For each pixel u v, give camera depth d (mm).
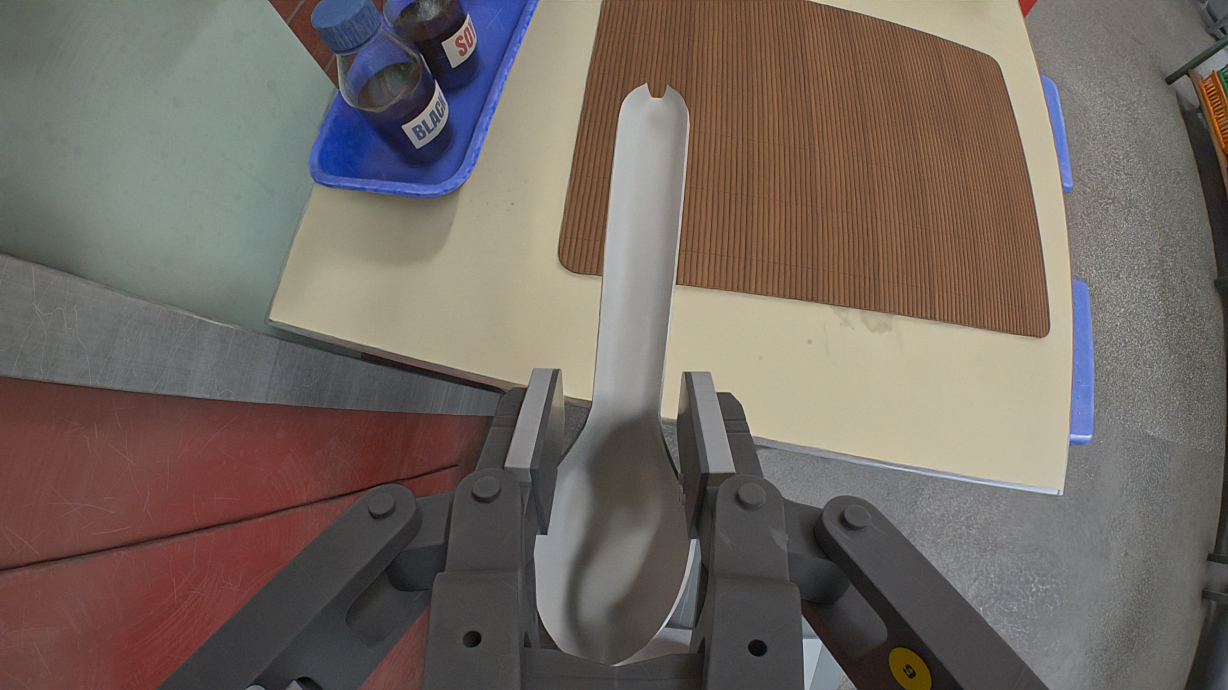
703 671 51
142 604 188
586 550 126
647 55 304
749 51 305
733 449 95
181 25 177
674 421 264
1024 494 917
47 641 120
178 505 227
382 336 275
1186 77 1190
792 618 53
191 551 233
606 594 124
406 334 275
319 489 399
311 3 269
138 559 188
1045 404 259
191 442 236
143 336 179
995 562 891
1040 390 261
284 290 282
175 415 221
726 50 305
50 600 126
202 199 240
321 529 400
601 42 307
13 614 104
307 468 375
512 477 82
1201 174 1088
